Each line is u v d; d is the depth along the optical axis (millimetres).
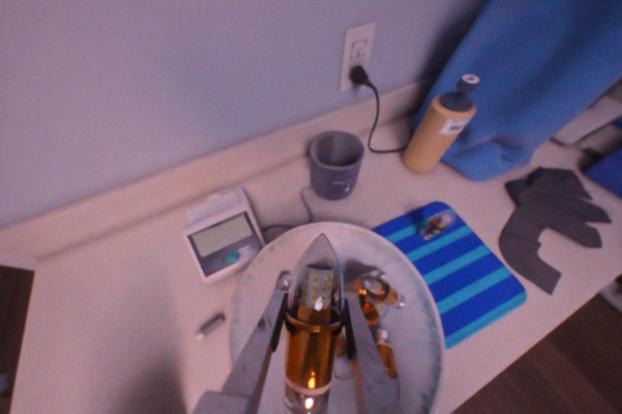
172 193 458
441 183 506
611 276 387
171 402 314
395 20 402
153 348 349
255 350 87
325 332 99
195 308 379
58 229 400
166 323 368
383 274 330
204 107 367
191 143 409
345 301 123
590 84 304
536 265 398
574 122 519
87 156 343
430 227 379
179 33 278
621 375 992
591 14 284
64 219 389
